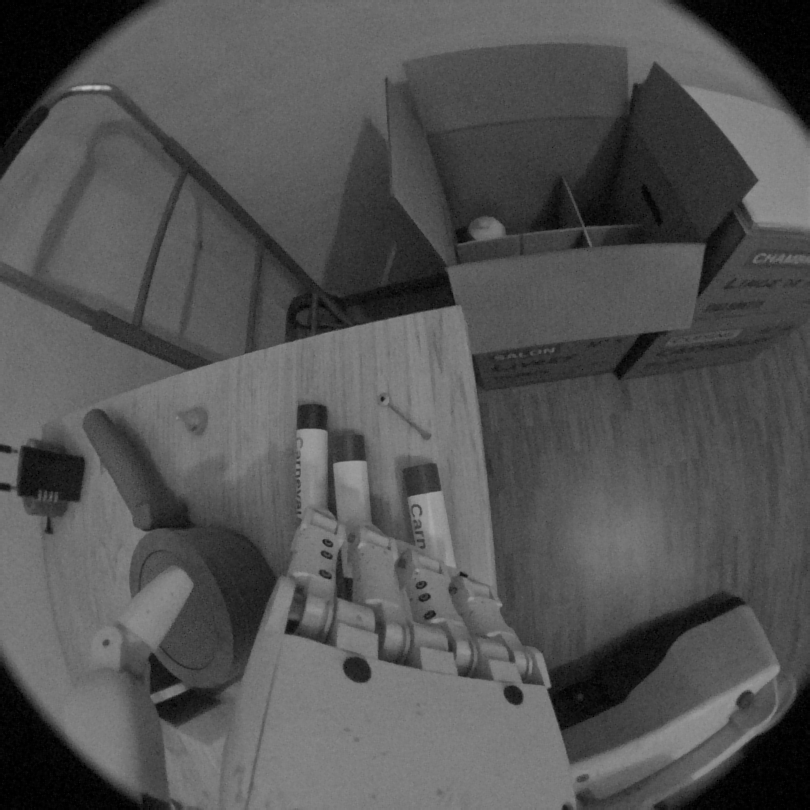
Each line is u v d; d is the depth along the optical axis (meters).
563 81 0.367
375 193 0.695
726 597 0.666
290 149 0.544
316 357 0.225
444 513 0.175
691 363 0.773
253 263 0.870
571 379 0.927
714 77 0.289
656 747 0.357
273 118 0.466
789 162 0.233
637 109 0.366
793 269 0.305
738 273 0.347
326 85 0.421
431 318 0.210
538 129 0.460
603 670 0.667
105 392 0.491
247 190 0.622
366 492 0.189
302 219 0.743
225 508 0.222
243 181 0.595
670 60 0.299
